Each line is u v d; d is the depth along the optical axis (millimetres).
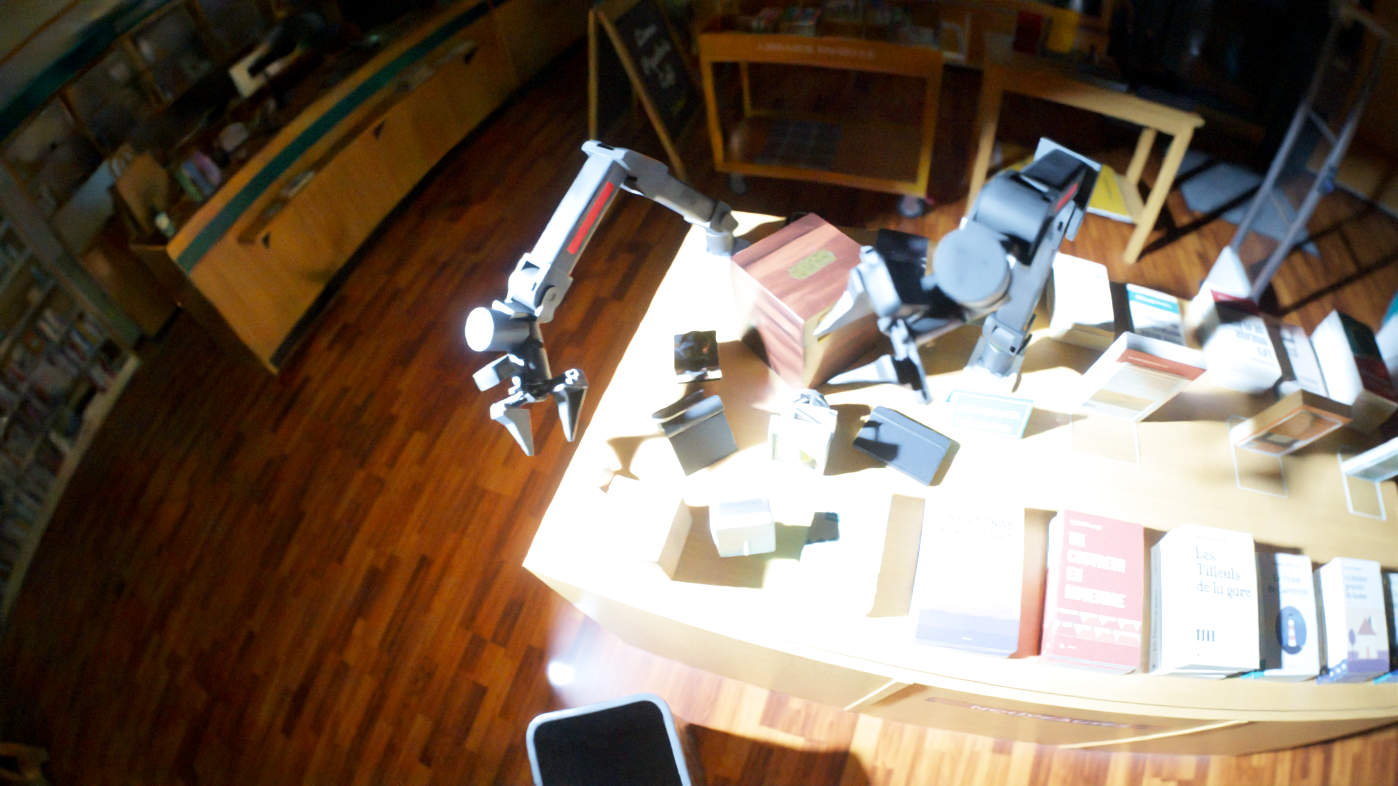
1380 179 1979
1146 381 713
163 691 1440
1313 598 527
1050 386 912
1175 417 830
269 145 2002
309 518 1873
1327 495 660
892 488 850
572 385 789
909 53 1739
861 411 938
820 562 746
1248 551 573
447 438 2013
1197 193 2357
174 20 2357
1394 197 1970
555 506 906
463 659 1520
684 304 1132
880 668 696
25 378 1862
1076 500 784
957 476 844
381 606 1641
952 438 884
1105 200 2004
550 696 1439
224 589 1712
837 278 850
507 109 3662
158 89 2341
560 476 1862
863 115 2987
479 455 1951
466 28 2993
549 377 830
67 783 1092
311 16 3507
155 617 1642
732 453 923
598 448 961
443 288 2536
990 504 764
